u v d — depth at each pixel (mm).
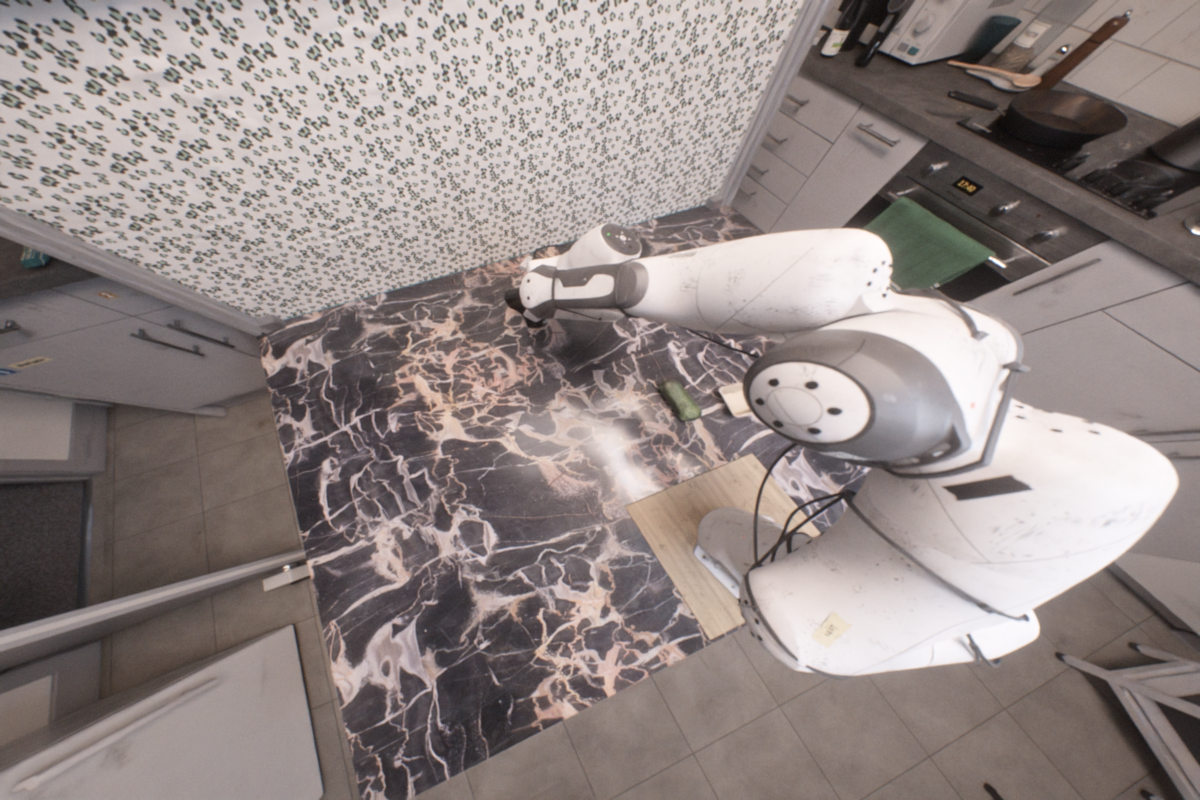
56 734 713
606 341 833
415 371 796
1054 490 155
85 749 610
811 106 1164
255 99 465
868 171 1120
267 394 1503
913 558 206
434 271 898
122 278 594
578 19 514
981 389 169
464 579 607
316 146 542
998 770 975
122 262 587
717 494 664
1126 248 766
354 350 822
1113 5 892
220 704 838
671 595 596
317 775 934
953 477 182
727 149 876
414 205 700
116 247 571
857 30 1029
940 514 191
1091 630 1122
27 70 377
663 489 676
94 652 1086
